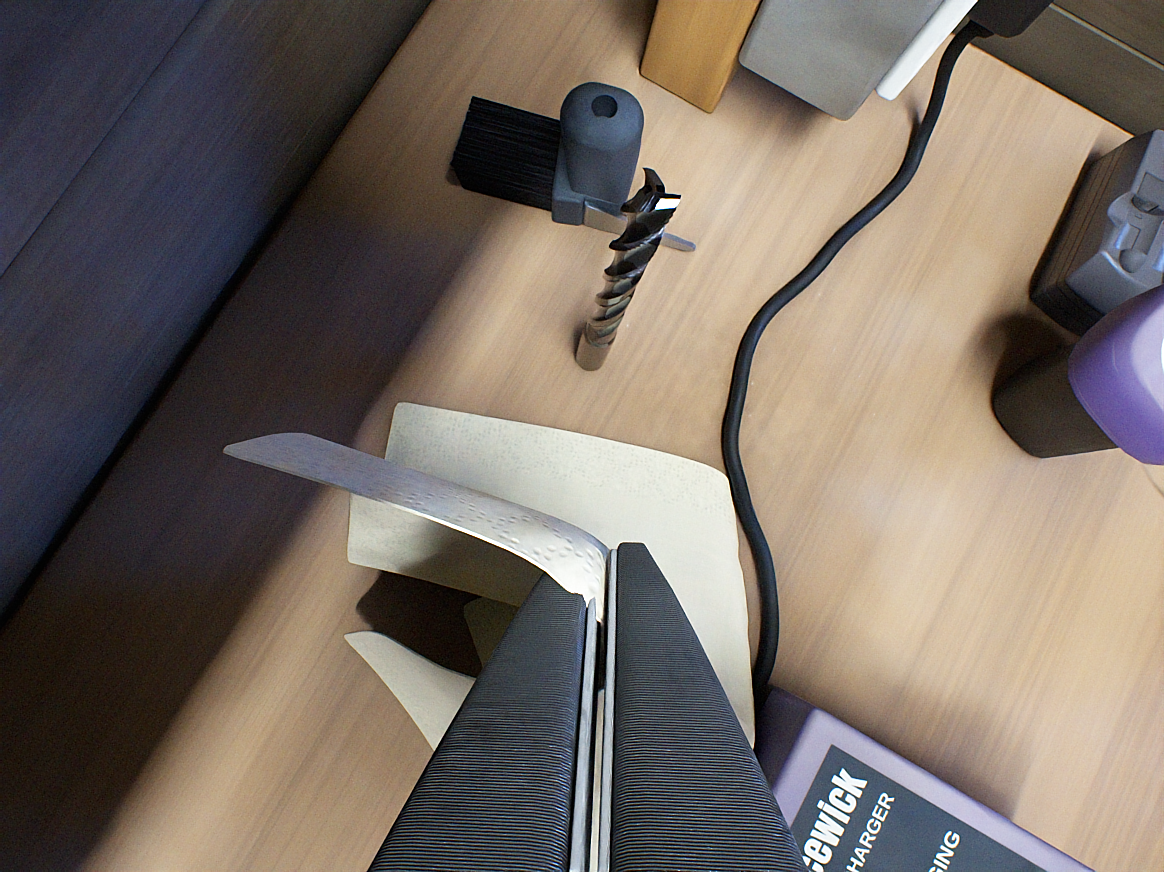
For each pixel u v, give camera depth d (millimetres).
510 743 91
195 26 240
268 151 308
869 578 328
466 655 313
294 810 301
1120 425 270
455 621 315
